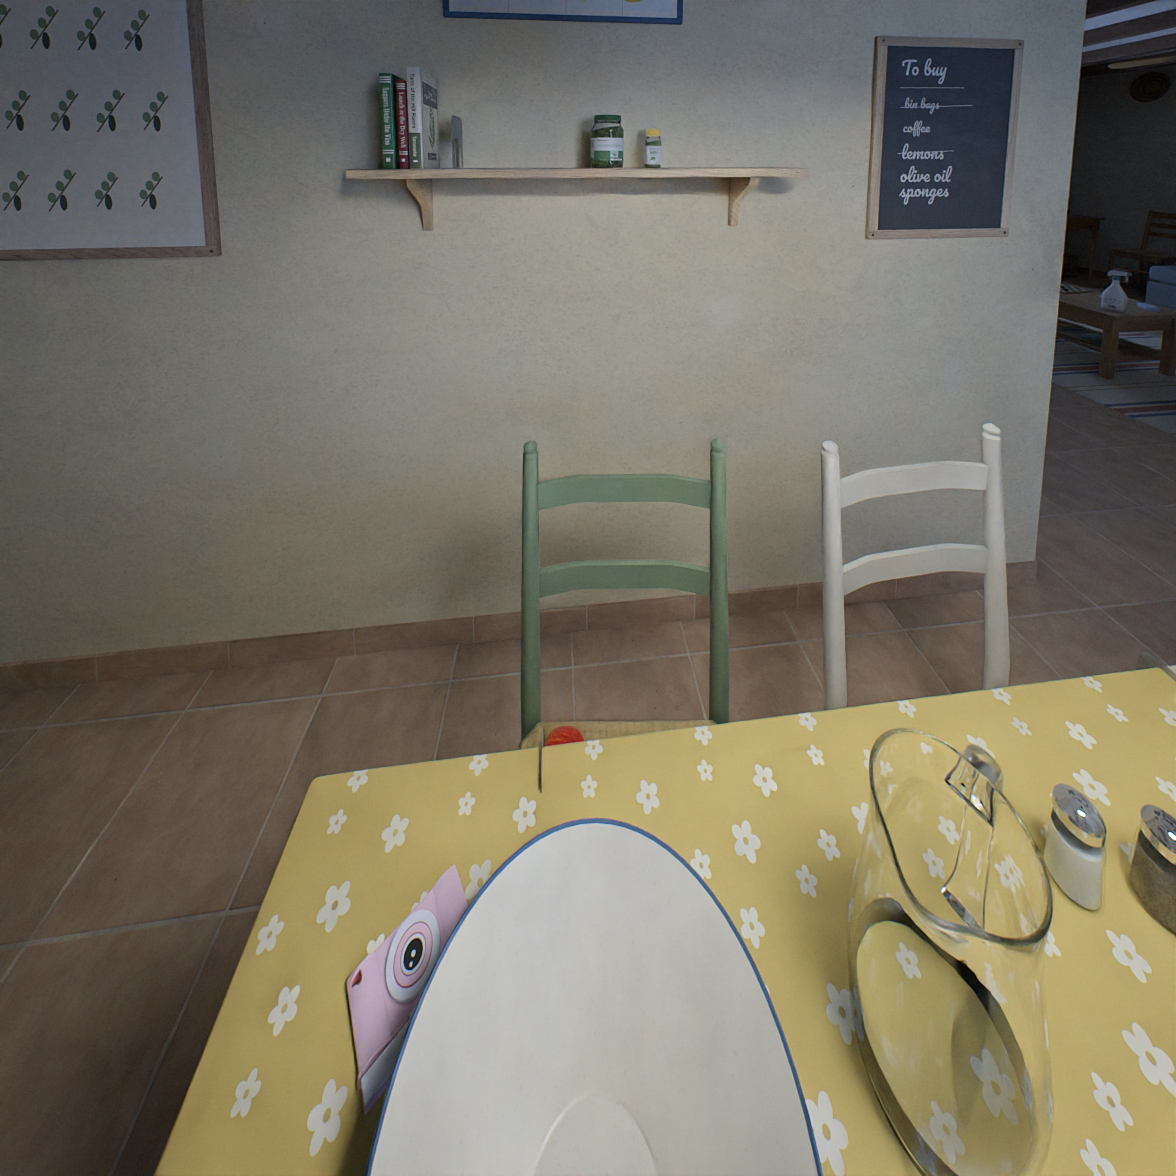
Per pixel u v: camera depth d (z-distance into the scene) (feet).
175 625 3.889
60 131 3.426
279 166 3.641
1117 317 8.865
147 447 3.734
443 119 3.735
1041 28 4.194
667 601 4.307
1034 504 4.661
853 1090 1.033
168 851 2.903
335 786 1.536
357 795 1.514
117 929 2.611
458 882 1.316
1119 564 4.950
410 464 3.968
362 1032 1.087
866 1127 0.994
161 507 3.789
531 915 1.155
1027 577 4.699
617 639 4.182
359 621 4.051
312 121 3.635
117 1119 2.091
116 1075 2.192
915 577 4.562
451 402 3.955
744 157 4.021
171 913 2.664
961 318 4.383
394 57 3.654
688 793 1.518
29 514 3.689
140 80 3.449
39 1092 2.152
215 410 3.762
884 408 4.387
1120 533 5.360
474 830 1.435
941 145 4.155
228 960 2.507
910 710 1.746
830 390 4.312
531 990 1.083
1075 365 9.704
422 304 3.854
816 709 3.648
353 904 1.292
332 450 3.889
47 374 3.608
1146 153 15.603
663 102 3.904
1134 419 7.709
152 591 3.844
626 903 1.179
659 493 2.598
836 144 4.096
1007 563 4.688
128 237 3.539
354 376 3.851
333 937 1.238
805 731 1.682
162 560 3.829
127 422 3.701
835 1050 1.080
